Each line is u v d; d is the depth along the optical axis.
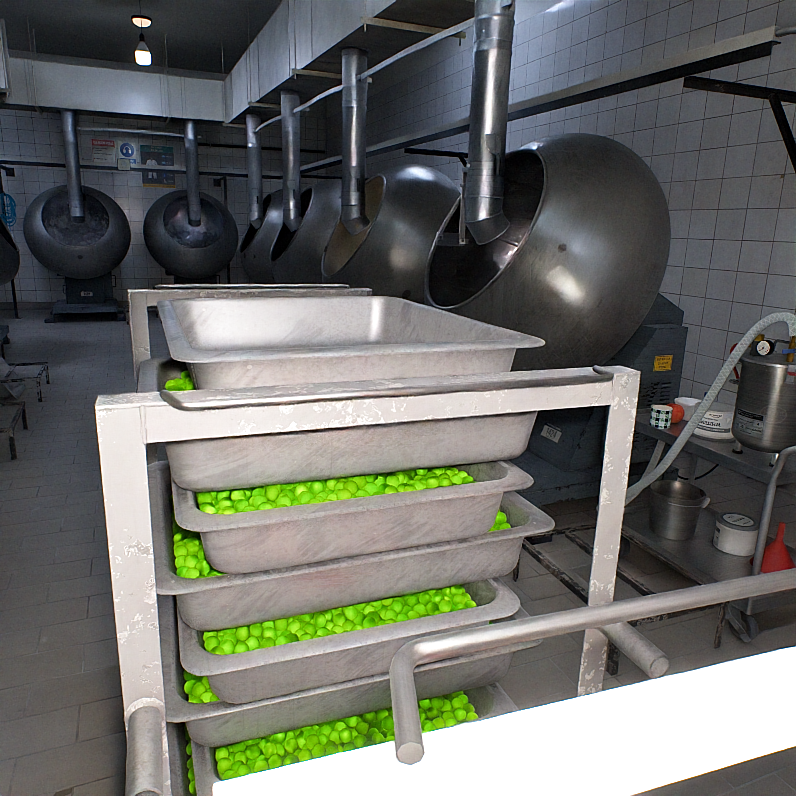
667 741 0.218
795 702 0.238
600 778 0.202
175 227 9.593
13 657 2.059
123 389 5.351
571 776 0.203
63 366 6.121
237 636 0.860
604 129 4.696
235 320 1.189
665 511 2.617
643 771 0.206
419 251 4.169
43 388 5.311
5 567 2.584
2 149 9.204
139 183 9.976
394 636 0.831
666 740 0.218
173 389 0.994
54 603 2.351
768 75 3.497
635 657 0.797
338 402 0.675
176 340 0.757
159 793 0.583
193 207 8.830
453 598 0.987
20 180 9.375
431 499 0.797
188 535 0.965
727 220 3.799
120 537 0.629
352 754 0.209
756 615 2.401
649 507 2.925
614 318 2.595
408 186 4.281
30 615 2.277
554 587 2.552
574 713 0.230
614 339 2.675
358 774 0.201
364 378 0.768
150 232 8.839
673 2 4.045
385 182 4.379
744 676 0.251
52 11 7.263
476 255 3.706
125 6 7.022
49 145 9.408
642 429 2.564
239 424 0.643
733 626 2.277
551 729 0.222
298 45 4.994
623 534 2.642
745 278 3.717
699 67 2.714
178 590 0.751
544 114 5.335
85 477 3.506
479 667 0.982
